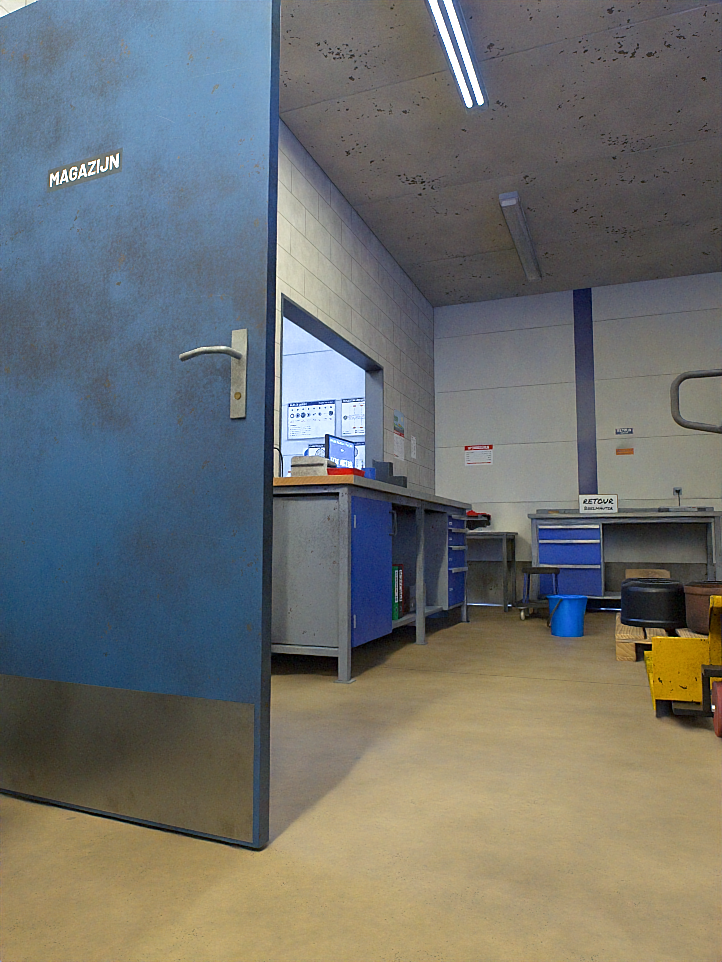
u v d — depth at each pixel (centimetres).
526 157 446.1
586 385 669.2
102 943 105.7
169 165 162.1
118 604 157.1
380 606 346.1
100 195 170.5
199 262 156.0
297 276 420.9
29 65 185.9
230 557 145.9
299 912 115.2
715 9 319.0
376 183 479.8
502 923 111.9
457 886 124.1
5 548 173.6
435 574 491.8
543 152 440.2
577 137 423.4
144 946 105.0
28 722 165.3
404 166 457.7
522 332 697.2
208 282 154.4
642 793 170.3
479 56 352.5
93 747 156.5
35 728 164.3
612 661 360.7
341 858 135.2
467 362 716.1
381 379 566.8
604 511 609.3
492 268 628.8
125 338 163.1
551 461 675.7
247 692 141.4
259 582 142.4
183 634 149.1
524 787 174.8
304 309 427.6
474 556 696.1
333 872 129.4
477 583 692.8
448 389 721.3
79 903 117.5
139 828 148.9
